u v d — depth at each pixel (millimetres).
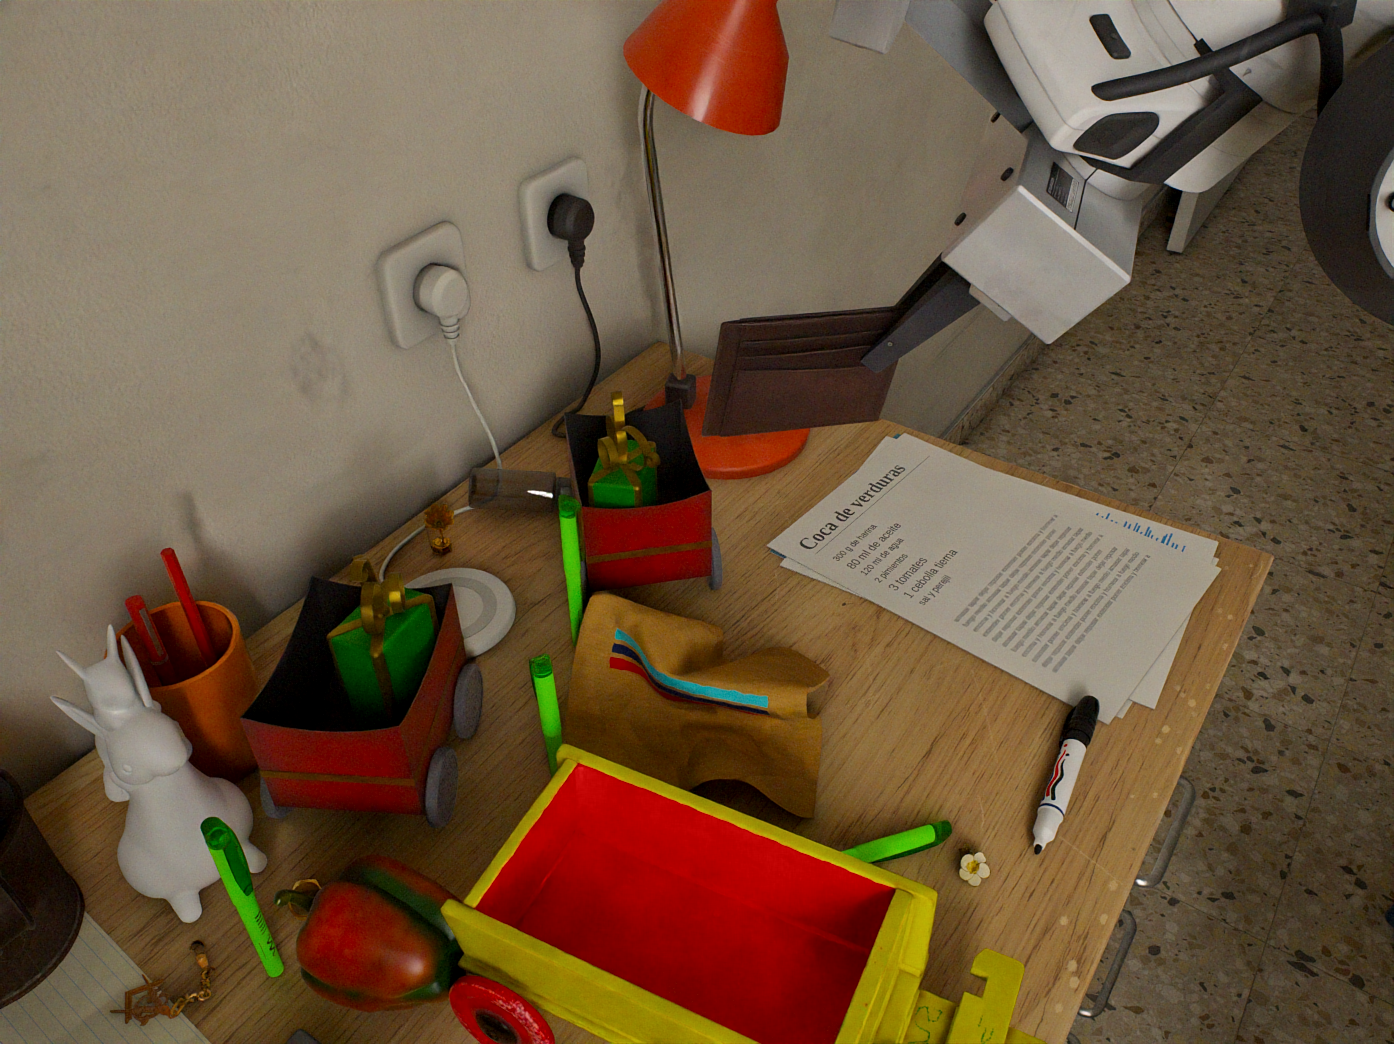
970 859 683
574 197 973
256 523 836
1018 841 708
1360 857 1560
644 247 1130
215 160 703
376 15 764
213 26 671
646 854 642
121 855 646
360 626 690
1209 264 2941
